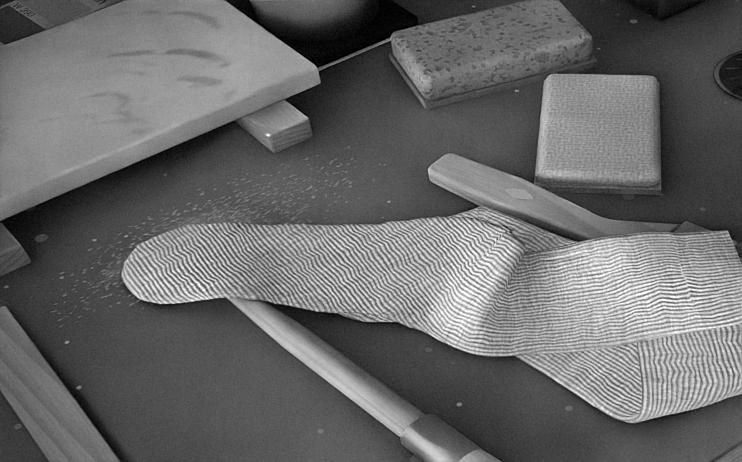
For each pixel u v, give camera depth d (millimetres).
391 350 596
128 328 613
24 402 576
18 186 645
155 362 596
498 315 598
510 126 721
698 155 695
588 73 757
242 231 657
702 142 704
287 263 635
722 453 545
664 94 738
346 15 761
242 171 700
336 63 774
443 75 719
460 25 753
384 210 671
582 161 673
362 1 762
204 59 724
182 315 619
